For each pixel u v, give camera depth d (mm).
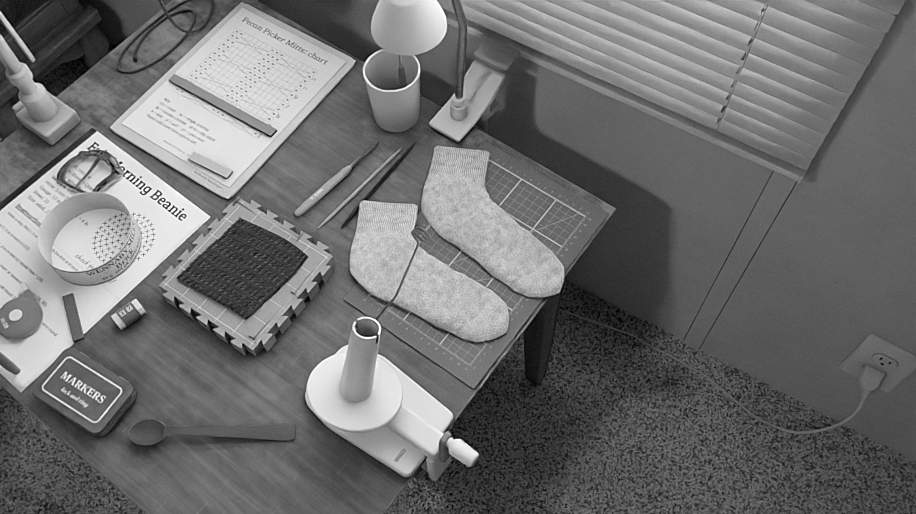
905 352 1188
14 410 1473
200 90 1113
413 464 868
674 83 975
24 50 700
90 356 947
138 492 874
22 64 1019
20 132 1097
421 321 957
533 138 1284
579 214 1020
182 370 937
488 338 941
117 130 1091
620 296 1511
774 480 1389
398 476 877
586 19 994
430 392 919
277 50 1150
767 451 1410
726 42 889
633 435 1432
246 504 866
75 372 915
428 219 1016
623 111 1125
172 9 1193
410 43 836
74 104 1118
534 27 1047
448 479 1398
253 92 1116
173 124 1093
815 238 1112
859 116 922
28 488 1408
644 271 1403
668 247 1311
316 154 1072
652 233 1306
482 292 964
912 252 1035
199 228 1023
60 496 1395
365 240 1001
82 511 1388
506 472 1406
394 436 882
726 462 1402
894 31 821
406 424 868
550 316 1222
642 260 1380
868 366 1250
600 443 1423
